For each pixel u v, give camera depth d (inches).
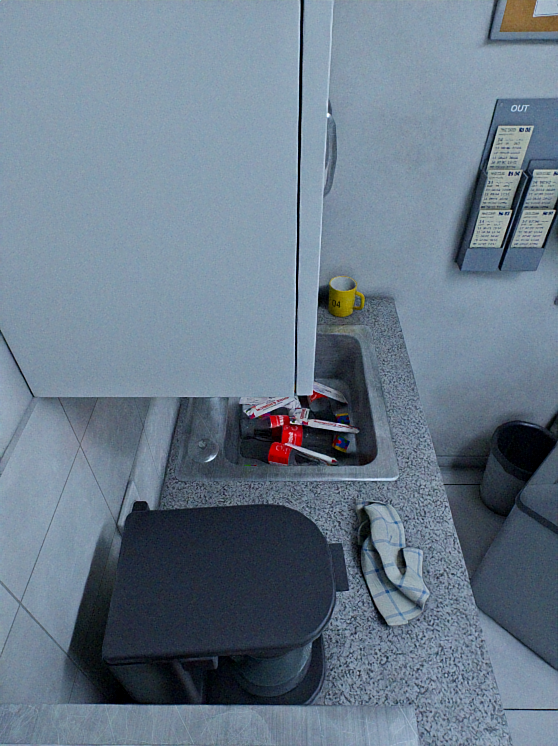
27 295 17.51
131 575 23.36
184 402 48.90
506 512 78.01
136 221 15.55
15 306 17.84
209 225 15.63
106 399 28.95
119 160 14.26
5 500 18.53
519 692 61.58
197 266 16.65
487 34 43.04
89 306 17.82
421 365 69.96
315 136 13.82
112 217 15.47
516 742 57.94
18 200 15.11
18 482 19.43
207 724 17.31
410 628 33.64
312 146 14.01
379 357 53.49
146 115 13.43
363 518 39.26
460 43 43.51
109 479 29.44
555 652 61.23
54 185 14.78
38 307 17.87
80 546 25.28
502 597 63.37
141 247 16.18
